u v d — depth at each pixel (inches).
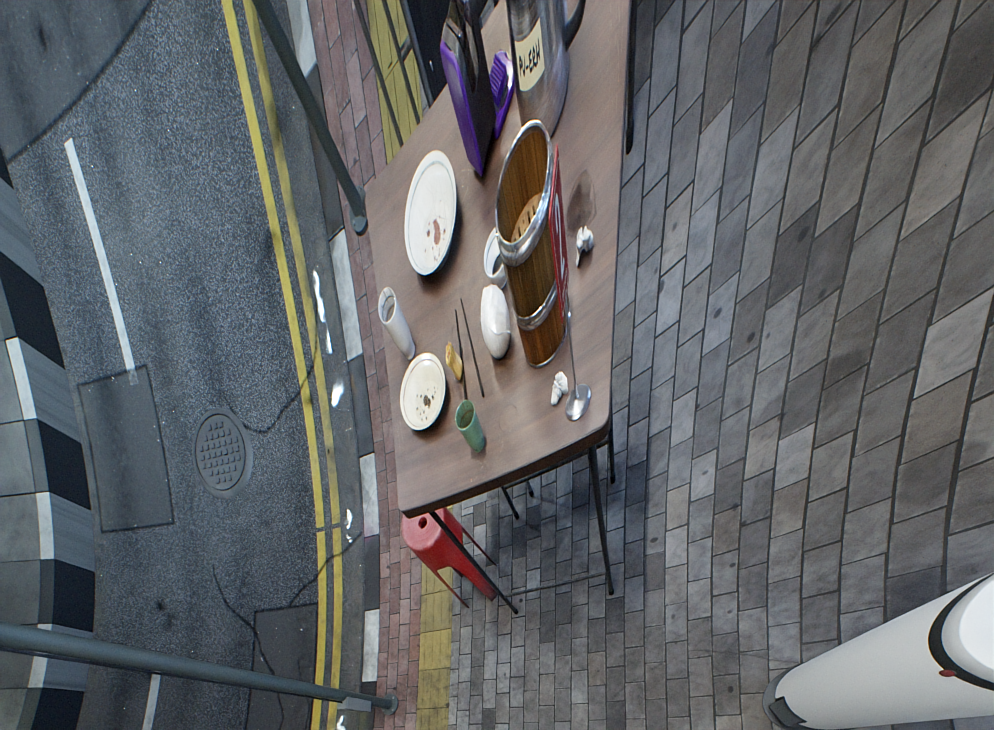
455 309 34.25
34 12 125.30
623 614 54.78
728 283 54.37
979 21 48.37
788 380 49.69
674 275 57.70
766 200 53.81
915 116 49.06
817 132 52.55
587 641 56.94
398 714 73.95
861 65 51.78
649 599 53.15
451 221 33.92
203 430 108.14
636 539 55.31
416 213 35.57
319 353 91.85
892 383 45.53
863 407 46.12
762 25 56.56
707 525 50.99
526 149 26.12
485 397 32.39
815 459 47.01
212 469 106.69
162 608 112.07
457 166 34.50
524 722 60.39
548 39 29.00
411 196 35.47
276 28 75.67
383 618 79.20
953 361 44.07
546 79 29.59
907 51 50.30
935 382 44.25
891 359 45.94
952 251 45.83
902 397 45.00
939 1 50.01
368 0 84.96
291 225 94.74
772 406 49.88
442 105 35.23
